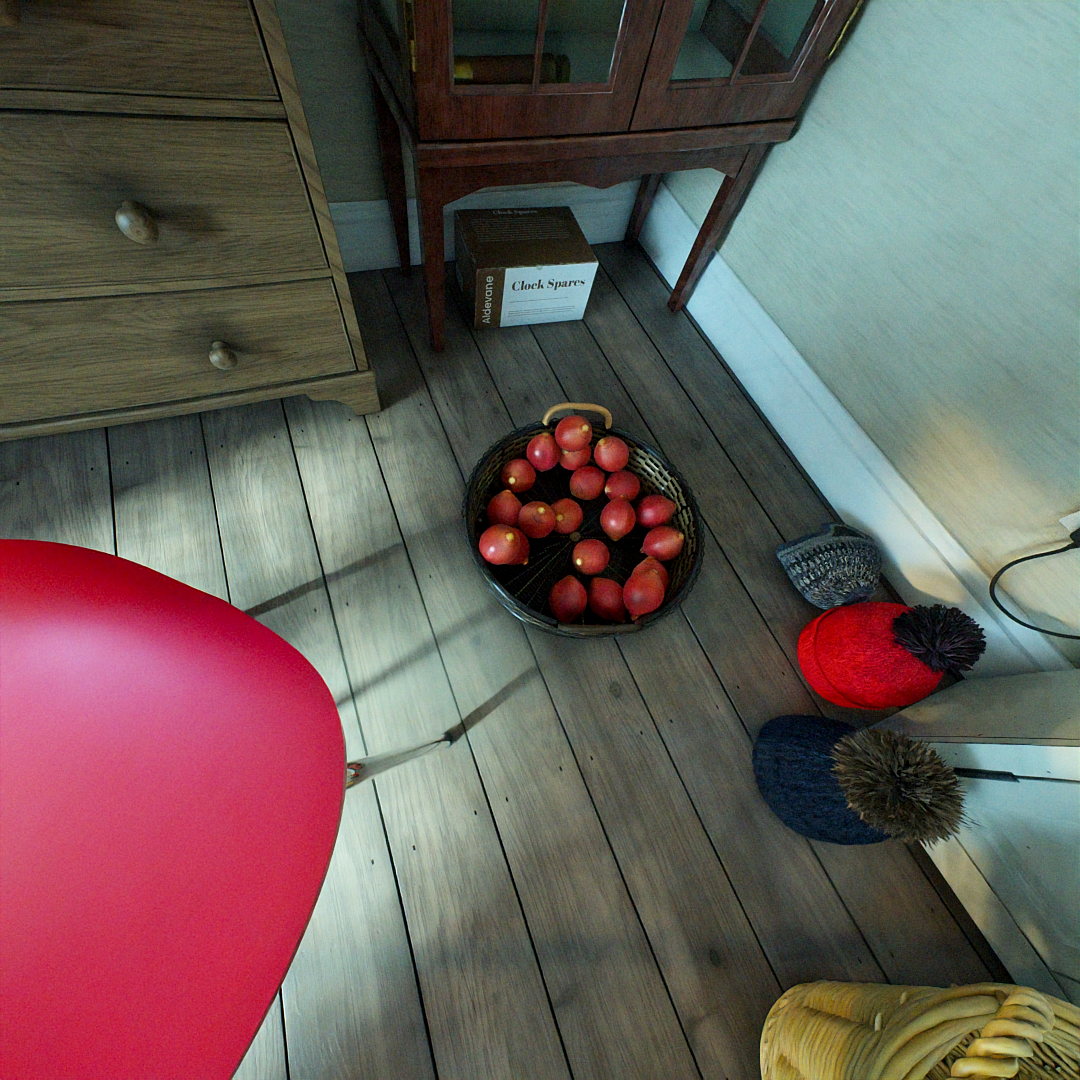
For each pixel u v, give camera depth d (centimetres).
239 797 29.3
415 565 85.5
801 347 103.8
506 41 86.4
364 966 60.9
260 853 28.2
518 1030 60.5
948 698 83.5
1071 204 65.3
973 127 71.6
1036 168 67.2
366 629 79.2
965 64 71.0
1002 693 76.7
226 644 33.7
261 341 75.5
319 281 70.2
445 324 113.6
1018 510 78.2
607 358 116.5
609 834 71.1
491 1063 59.0
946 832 57.9
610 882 68.5
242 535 83.2
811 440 105.8
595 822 71.5
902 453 91.1
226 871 27.7
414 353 108.6
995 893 67.6
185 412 80.9
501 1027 60.4
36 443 85.5
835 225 90.9
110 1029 24.9
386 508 89.7
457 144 70.7
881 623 76.7
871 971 69.0
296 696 32.5
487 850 68.0
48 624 32.2
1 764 28.9
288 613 78.5
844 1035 49.0
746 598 92.4
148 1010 25.3
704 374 119.1
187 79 48.8
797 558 91.3
